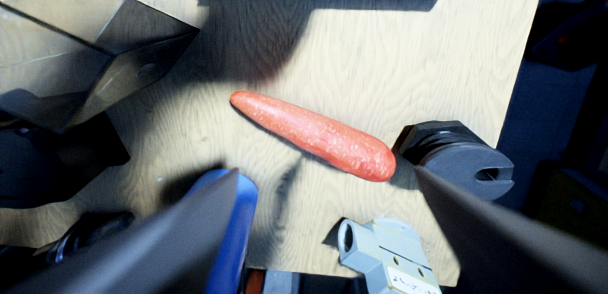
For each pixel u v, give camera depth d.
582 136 1.106
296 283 1.026
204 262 0.053
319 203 0.200
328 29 0.164
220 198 0.063
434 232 0.200
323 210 0.202
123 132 0.195
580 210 0.962
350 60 0.168
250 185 0.184
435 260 0.207
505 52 0.160
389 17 0.159
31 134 0.148
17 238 0.234
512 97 1.082
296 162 0.192
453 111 0.173
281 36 0.167
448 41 0.161
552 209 1.069
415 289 0.160
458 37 0.160
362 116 0.178
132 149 0.199
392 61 0.166
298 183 0.197
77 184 0.162
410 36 0.161
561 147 1.126
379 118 0.178
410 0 0.156
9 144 0.149
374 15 0.160
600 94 1.053
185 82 0.181
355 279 1.229
